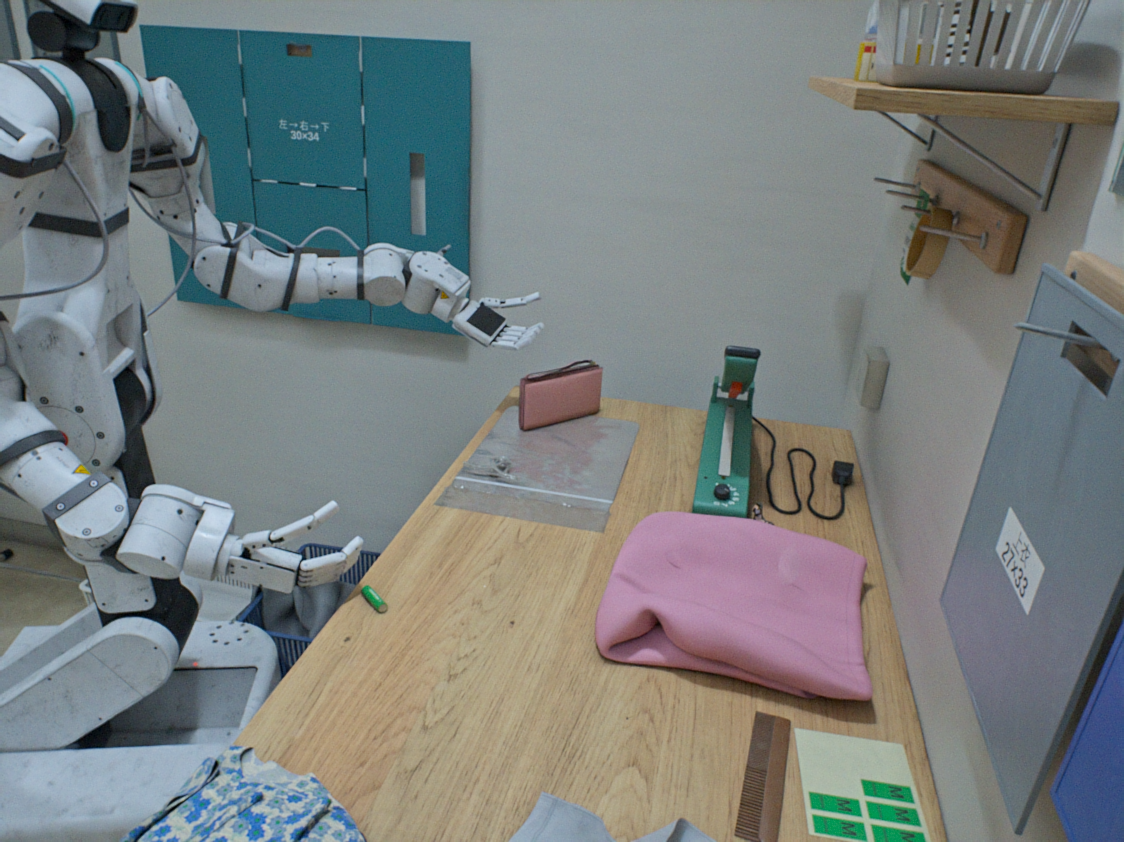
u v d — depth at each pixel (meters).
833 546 1.166
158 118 1.270
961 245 1.054
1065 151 0.747
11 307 2.292
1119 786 0.436
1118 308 0.558
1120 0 0.675
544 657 1.005
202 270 1.431
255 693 1.558
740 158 1.704
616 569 1.105
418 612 1.073
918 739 0.911
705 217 1.766
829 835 0.790
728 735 0.903
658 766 0.858
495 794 0.816
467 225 1.847
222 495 2.380
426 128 1.795
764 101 1.652
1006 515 0.655
